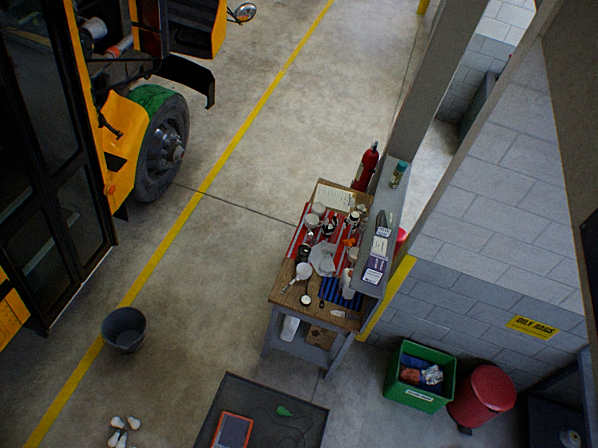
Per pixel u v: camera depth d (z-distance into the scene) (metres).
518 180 2.138
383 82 6.350
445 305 2.997
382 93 6.157
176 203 4.244
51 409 2.922
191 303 3.607
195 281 3.743
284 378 3.350
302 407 2.359
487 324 3.013
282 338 3.285
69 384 3.043
